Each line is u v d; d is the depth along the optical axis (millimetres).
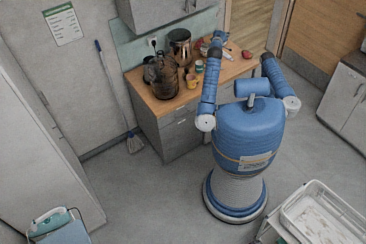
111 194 2977
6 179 1760
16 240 2063
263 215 2753
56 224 1889
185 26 2790
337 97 2932
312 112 3469
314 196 2157
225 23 3053
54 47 2227
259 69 3976
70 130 2862
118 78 2766
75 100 2659
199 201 2875
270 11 4807
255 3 4980
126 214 2839
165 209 2846
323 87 3614
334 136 3244
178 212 2820
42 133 1683
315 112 3466
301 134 3287
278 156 3131
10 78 1383
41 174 1895
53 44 2208
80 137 2998
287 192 2878
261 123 1778
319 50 3412
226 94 2807
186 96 2512
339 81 2823
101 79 2665
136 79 2679
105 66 2527
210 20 2916
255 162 1979
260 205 2634
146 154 3247
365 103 2688
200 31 2940
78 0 2098
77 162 2784
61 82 2458
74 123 2831
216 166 2506
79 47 2340
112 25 2365
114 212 2858
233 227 2701
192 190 2951
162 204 2879
